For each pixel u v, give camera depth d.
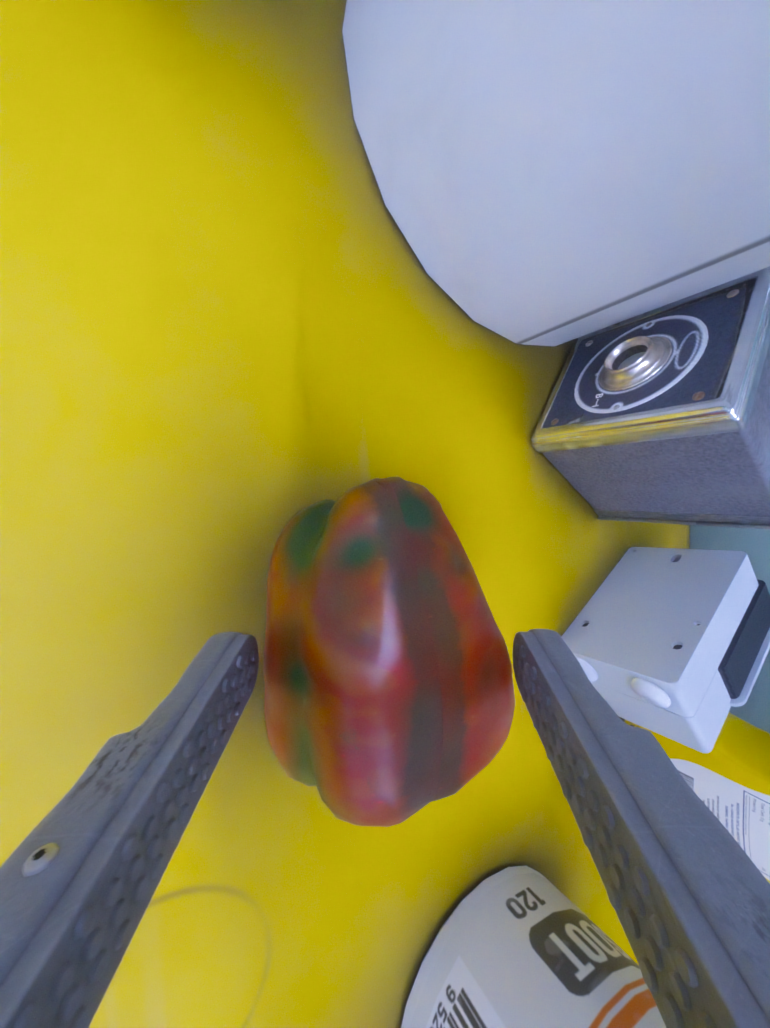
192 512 0.123
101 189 0.110
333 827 0.151
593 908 0.248
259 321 0.133
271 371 0.135
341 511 0.099
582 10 0.089
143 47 0.114
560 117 0.104
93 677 0.111
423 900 0.175
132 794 0.062
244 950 0.134
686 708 0.171
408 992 0.172
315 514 0.111
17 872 0.051
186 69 0.120
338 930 0.153
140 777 0.064
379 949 0.163
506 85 0.106
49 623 0.105
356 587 0.091
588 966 0.156
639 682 0.179
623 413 0.167
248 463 0.132
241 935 0.134
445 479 0.177
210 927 0.128
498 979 0.156
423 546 0.095
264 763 0.137
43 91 0.103
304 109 0.140
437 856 0.179
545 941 0.164
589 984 0.149
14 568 0.102
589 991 0.147
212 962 0.129
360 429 0.154
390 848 0.165
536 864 0.217
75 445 0.108
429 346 0.171
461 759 0.090
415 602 0.089
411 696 0.085
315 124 0.142
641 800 0.059
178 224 0.120
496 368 0.193
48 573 0.105
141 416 0.116
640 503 0.207
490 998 0.152
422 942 0.175
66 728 0.108
